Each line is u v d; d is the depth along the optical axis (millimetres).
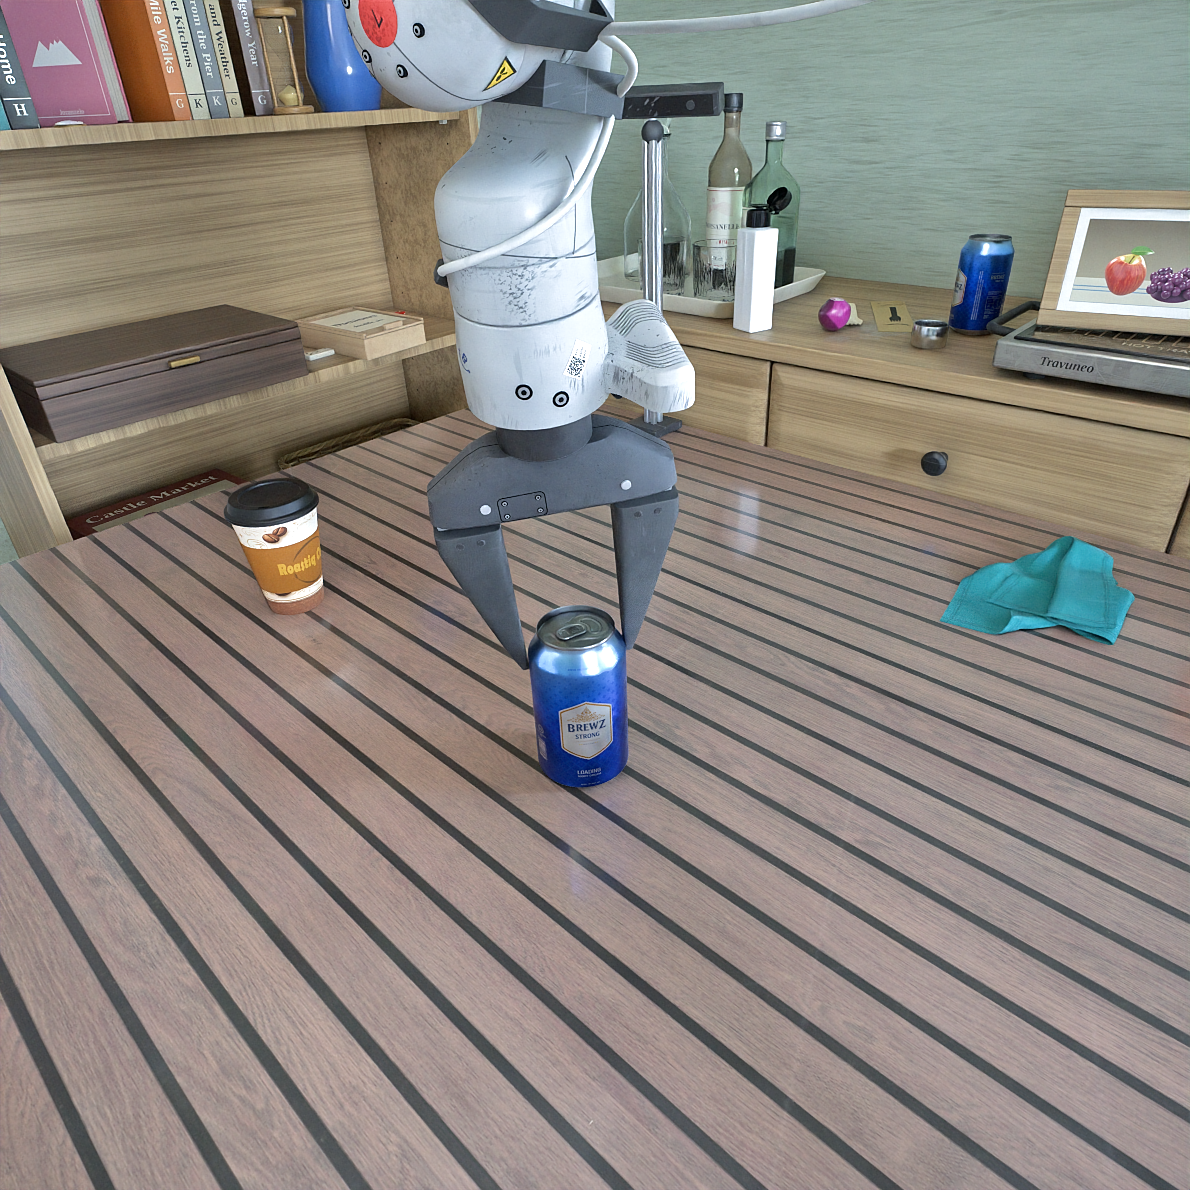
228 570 890
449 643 755
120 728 669
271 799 594
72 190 1203
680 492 1016
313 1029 445
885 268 1456
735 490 1015
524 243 346
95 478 1351
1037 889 504
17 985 475
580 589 828
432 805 583
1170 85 1106
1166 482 901
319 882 529
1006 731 625
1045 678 678
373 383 1678
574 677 531
